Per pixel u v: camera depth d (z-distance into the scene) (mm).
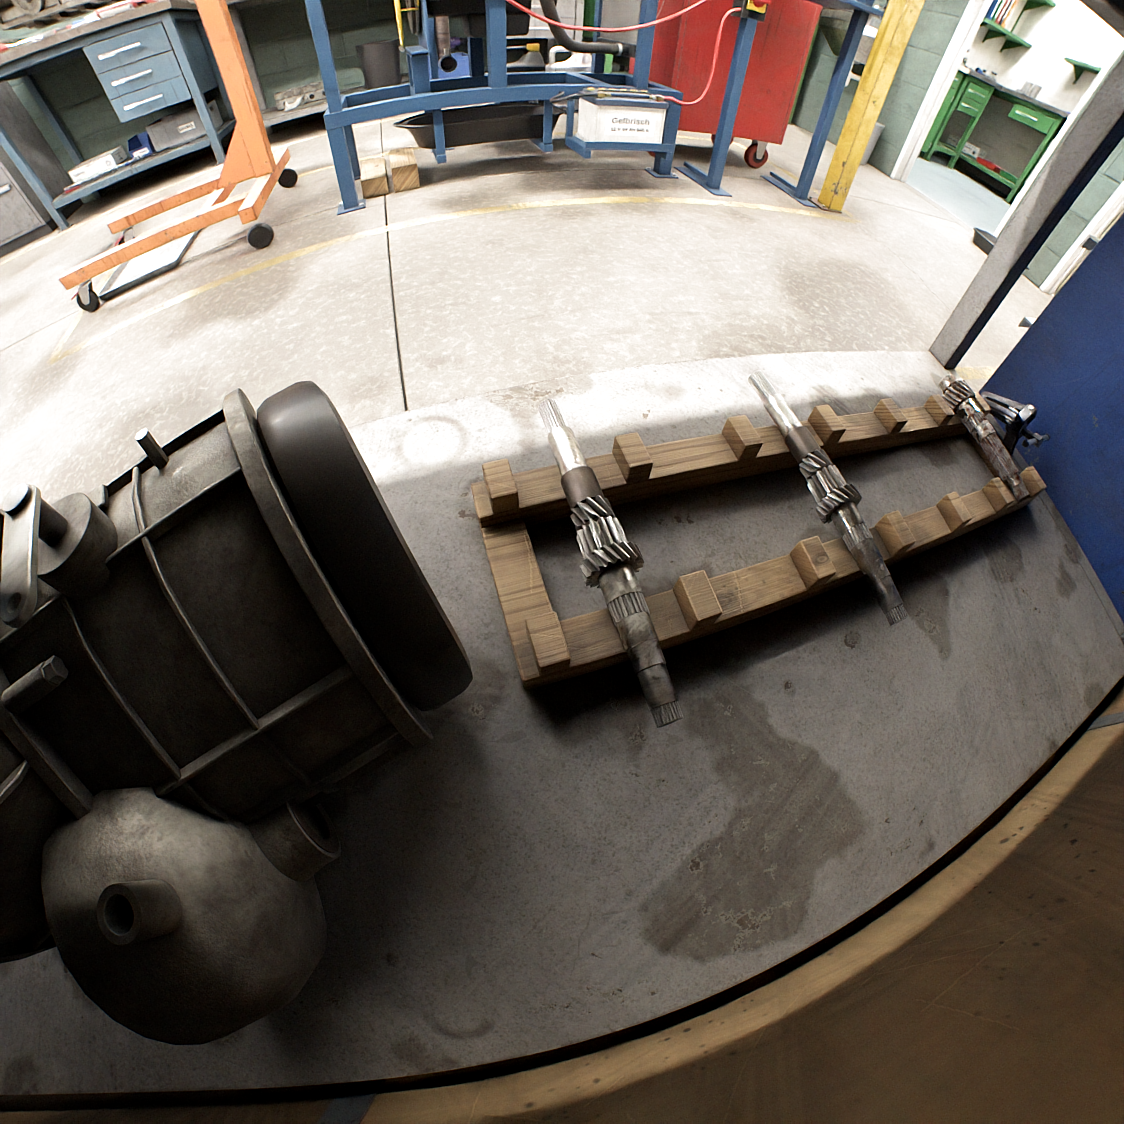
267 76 1838
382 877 322
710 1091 184
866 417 528
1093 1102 77
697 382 580
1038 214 388
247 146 1011
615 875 333
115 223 1124
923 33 1365
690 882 329
